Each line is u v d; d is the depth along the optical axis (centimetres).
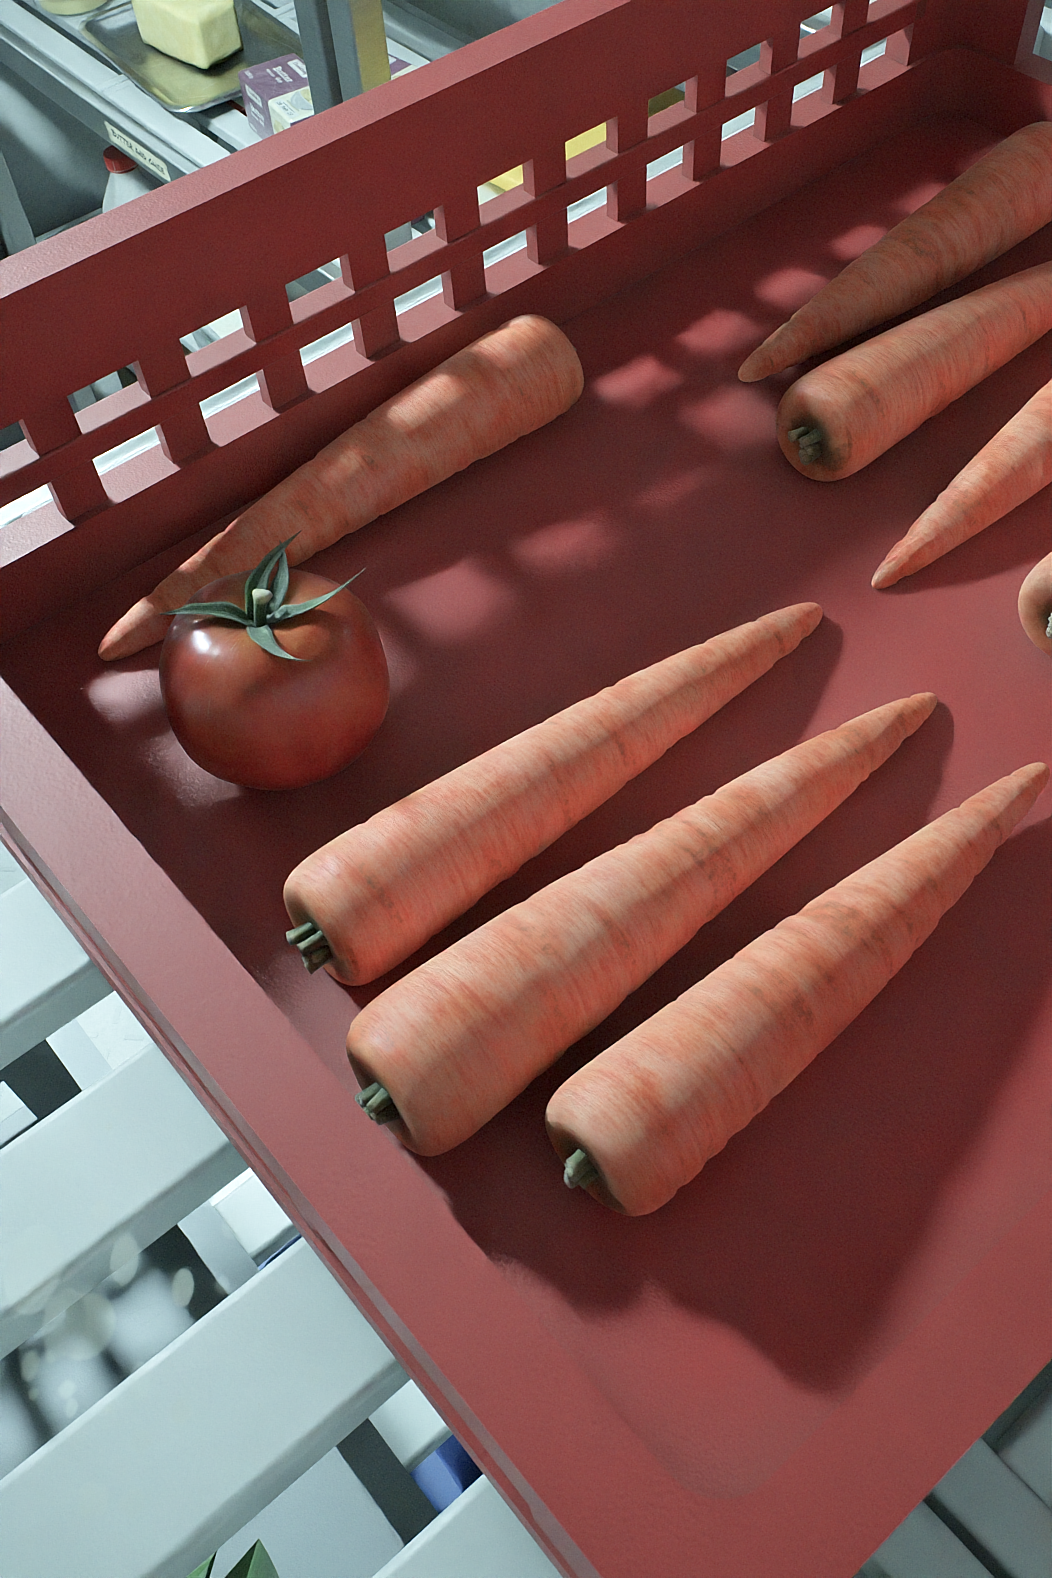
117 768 33.6
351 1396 26.1
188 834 32.4
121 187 183.0
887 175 46.9
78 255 31.1
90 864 21.5
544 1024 26.5
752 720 33.6
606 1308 25.7
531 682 34.6
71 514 35.5
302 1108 18.9
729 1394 24.7
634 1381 24.9
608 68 37.8
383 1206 18.1
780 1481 16.0
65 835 21.8
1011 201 42.0
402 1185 18.2
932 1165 26.9
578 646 35.2
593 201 49.7
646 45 38.2
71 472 34.7
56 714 34.7
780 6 40.7
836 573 36.3
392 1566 24.5
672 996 29.3
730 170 43.8
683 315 43.0
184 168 144.7
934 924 28.8
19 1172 29.0
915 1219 26.3
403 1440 58.7
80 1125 29.5
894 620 35.2
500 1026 26.1
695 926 28.7
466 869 28.9
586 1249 26.3
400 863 28.3
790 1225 26.4
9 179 177.3
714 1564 15.5
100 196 219.6
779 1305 25.5
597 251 42.1
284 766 30.6
